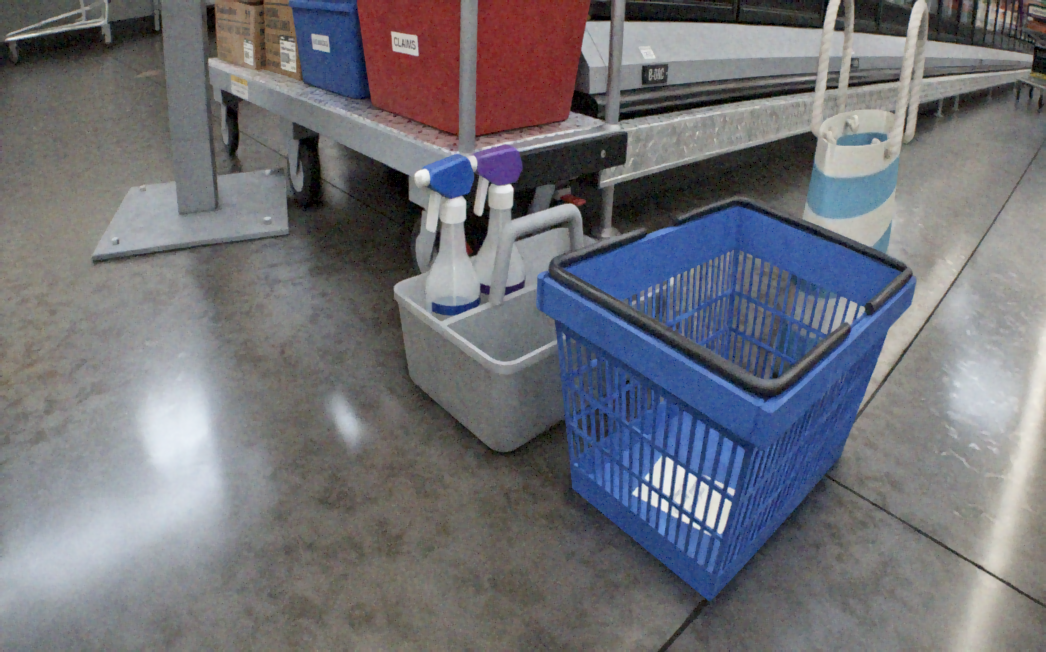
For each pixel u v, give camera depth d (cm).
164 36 139.0
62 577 61.9
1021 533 73.7
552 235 118.7
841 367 63.5
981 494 80.8
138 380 95.1
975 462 86.9
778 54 212.4
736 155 214.8
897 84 296.8
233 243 142.5
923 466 86.4
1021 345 119.4
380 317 116.9
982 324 126.9
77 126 246.5
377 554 71.0
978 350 116.8
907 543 73.7
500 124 116.6
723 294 98.4
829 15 96.2
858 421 95.8
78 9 537.6
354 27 132.7
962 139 323.8
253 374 99.1
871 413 97.7
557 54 120.2
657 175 184.4
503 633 63.3
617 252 79.7
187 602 62.3
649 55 163.5
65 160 201.7
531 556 72.3
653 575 70.4
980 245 171.8
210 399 92.7
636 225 162.9
